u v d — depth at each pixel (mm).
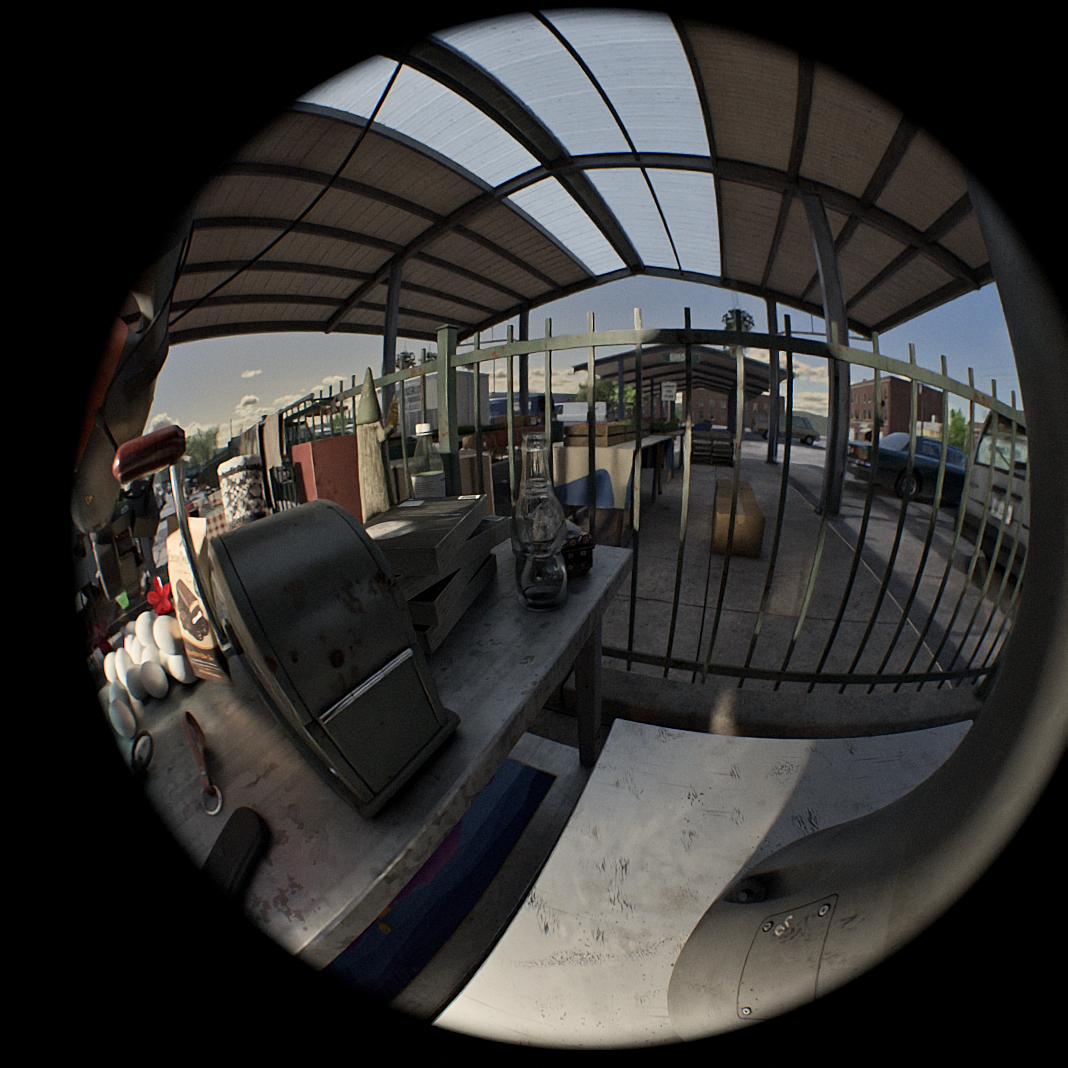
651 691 1060
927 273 2271
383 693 146
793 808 170
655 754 251
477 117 1622
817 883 59
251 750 122
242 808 64
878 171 983
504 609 382
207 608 134
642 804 202
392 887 86
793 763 214
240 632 122
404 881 96
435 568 278
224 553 92
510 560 516
